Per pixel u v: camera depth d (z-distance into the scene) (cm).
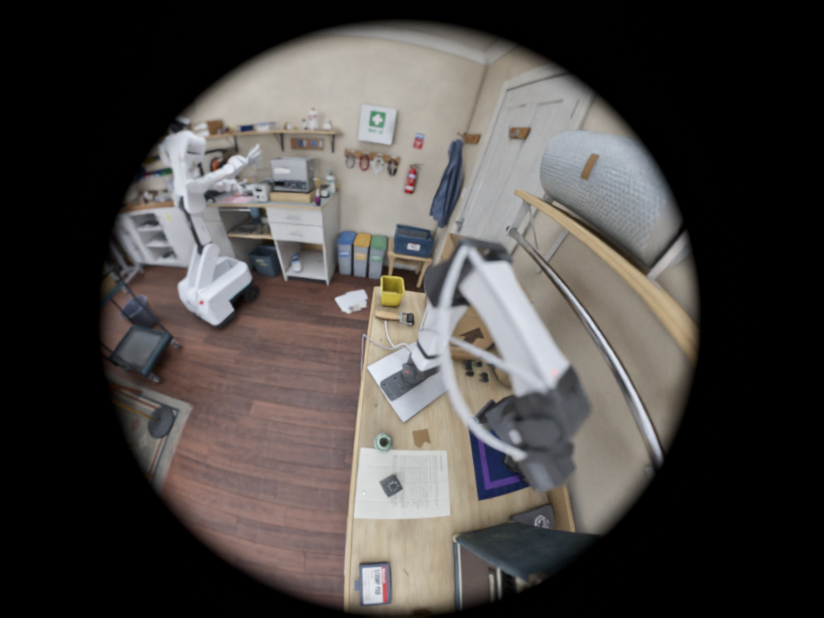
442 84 109.5
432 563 28.5
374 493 38.1
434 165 164.7
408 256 203.8
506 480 43.3
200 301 121.6
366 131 133.1
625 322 33.8
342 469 104.1
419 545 31.2
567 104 41.9
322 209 146.6
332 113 126.7
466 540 28.5
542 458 18.2
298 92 108.8
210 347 134.0
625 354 32.9
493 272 23.0
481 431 16.4
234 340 144.2
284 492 87.3
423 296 88.9
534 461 18.3
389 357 63.1
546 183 39.8
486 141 104.8
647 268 28.4
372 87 112.2
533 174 67.0
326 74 100.5
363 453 43.9
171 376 108.3
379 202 194.0
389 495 34.1
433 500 38.7
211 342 137.0
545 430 17.2
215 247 126.2
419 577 26.1
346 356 158.4
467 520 35.9
